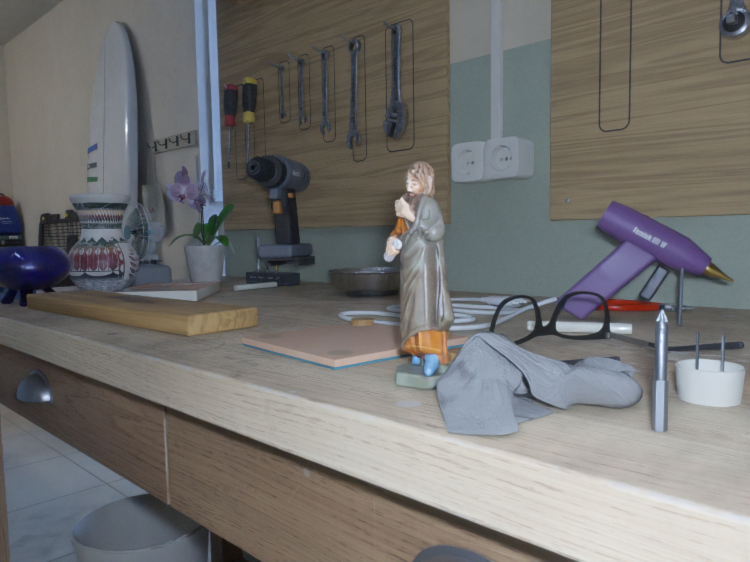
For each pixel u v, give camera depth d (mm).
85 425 778
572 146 929
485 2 1031
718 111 789
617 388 344
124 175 3838
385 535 414
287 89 1388
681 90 818
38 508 2273
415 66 1128
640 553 245
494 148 985
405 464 330
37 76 5209
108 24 4195
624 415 341
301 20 1339
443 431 319
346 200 1280
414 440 325
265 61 1437
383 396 390
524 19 983
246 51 1486
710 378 354
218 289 1167
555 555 325
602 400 352
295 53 1360
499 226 1043
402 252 416
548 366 351
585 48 904
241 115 1519
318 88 1316
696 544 230
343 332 599
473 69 1057
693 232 832
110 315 749
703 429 315
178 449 610
